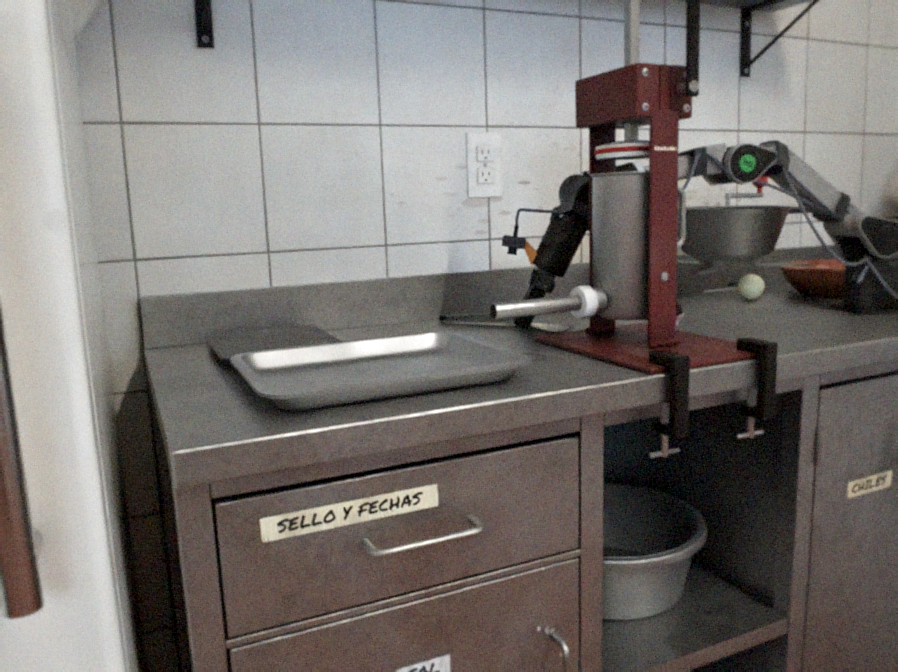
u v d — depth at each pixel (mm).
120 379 1129
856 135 1723
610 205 961
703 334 1083
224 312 1161
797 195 1107
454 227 1325
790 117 1626
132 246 1111
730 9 1515
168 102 1101
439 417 733
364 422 702
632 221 951
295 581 722
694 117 1515
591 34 1387
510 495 813
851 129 1713
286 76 1167
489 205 1349
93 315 662
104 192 1083
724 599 1104
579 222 1110
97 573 469
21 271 427
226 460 651
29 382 437
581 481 852
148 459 1162
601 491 866
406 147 1267
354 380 863
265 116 1163
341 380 865
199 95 1118
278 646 725
